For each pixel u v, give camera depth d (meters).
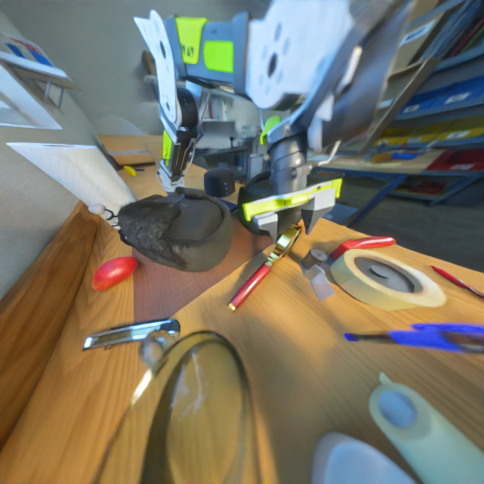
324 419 0.147
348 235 0.363
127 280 0.278
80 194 0.336
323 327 0.201
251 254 0.318
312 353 0.180
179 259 0.237
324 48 0.112
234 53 0.146
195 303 0.234
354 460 0.117
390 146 2.019
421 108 1.794
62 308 0.230
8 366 0.170
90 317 0.229
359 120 0.123
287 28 0.119
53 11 1.394
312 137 0.145
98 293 0.260
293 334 0.195
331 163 1.189
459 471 0.112
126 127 1.223
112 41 1.563
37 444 0.154
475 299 0.238
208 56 0.165
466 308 0.227
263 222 0.206
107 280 0.242
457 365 0.181
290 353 0.180
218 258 0.264
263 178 0.398
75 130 0.949
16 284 0.214
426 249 1.389
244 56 0.143
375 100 0.112
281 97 0.142
